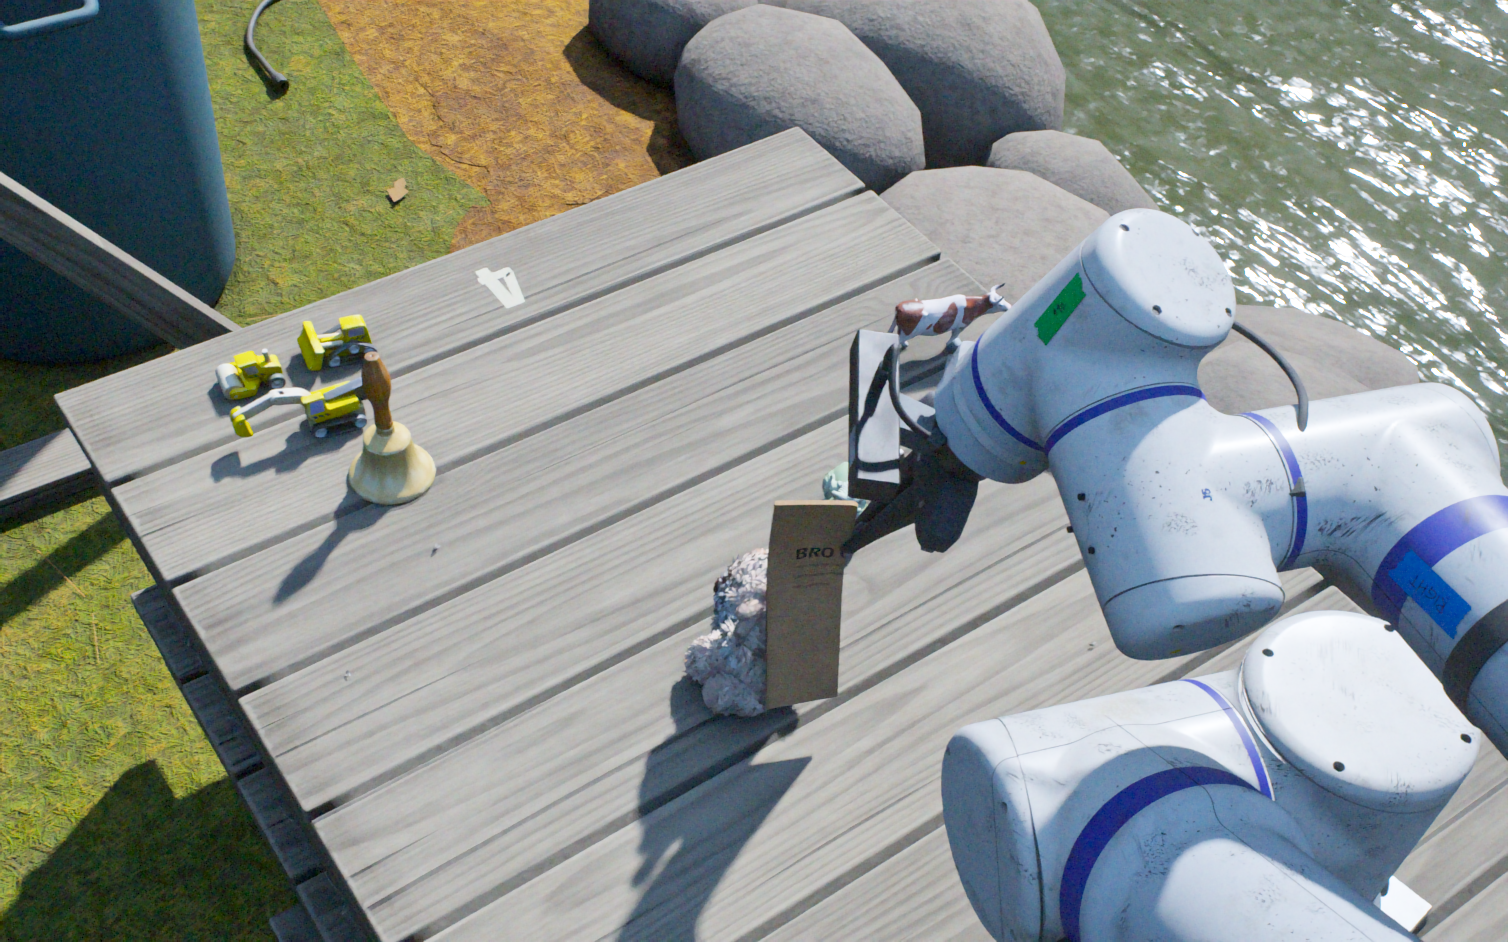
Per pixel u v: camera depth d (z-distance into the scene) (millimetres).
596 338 1714
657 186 1896
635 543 1528
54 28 1920
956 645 1470
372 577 1481
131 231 2251
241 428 1548
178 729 1984
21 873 1846
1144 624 906
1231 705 1095
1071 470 952
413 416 1620
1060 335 959
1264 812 977
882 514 1186
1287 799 1066
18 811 1897
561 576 1495
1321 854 1084
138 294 2071
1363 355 2635
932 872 1313
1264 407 2193
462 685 1407
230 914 1827
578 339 1711
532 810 1328
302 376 1648
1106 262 926
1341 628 1130
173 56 2165
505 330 1720
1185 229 964
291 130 2802
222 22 3004
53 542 2166
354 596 1465
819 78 2718
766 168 1932
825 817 1341
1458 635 867
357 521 1524
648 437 1622
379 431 1508
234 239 2550
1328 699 1088
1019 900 1044
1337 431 946
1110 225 942
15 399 2335
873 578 1516
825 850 1321
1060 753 1058
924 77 3043
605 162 2802
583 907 1273
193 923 1817
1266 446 935
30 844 1870
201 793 1927
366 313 1717
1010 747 1063
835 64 2740
